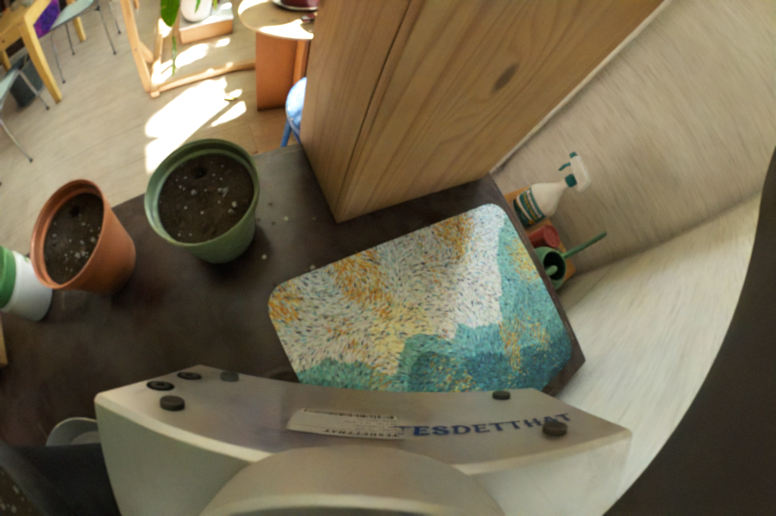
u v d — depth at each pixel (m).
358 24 0.133
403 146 0.202
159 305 0.198
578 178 0.644
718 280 0.273
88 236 0.140
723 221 0.414
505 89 0.183
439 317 0.283
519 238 0.358
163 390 0.051
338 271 0.265
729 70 0.302
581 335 0.464
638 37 0.469
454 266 0.309
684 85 0.428
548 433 0.052
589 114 0.699
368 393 0.084
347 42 0.149
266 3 0.819
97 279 0.145
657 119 0.532
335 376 0.232
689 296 0.308
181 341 0.197
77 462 0.072
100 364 0.156
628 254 0.741
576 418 0.059
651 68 0.483
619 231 0.748
